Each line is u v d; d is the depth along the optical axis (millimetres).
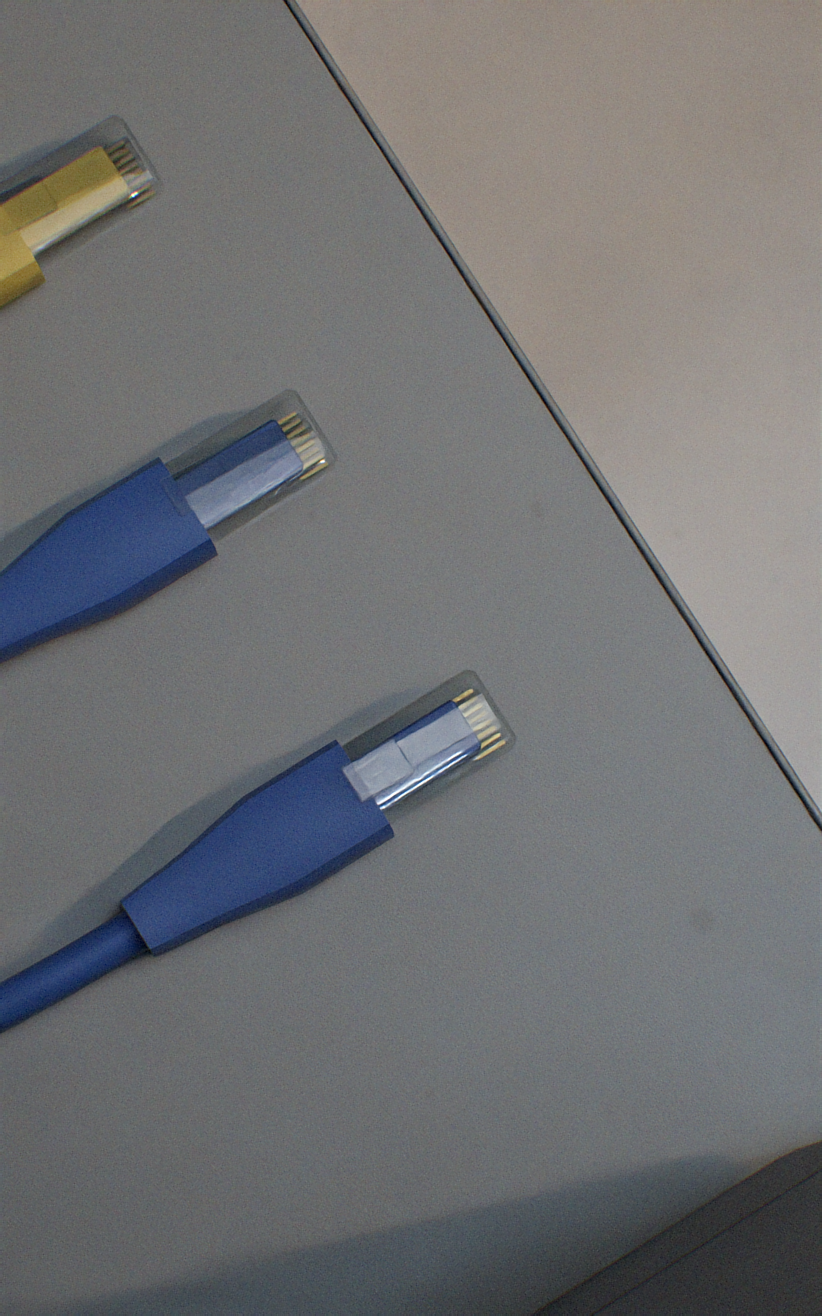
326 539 476
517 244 935
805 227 935
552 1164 463
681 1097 464
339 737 472
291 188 483
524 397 478
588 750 471
